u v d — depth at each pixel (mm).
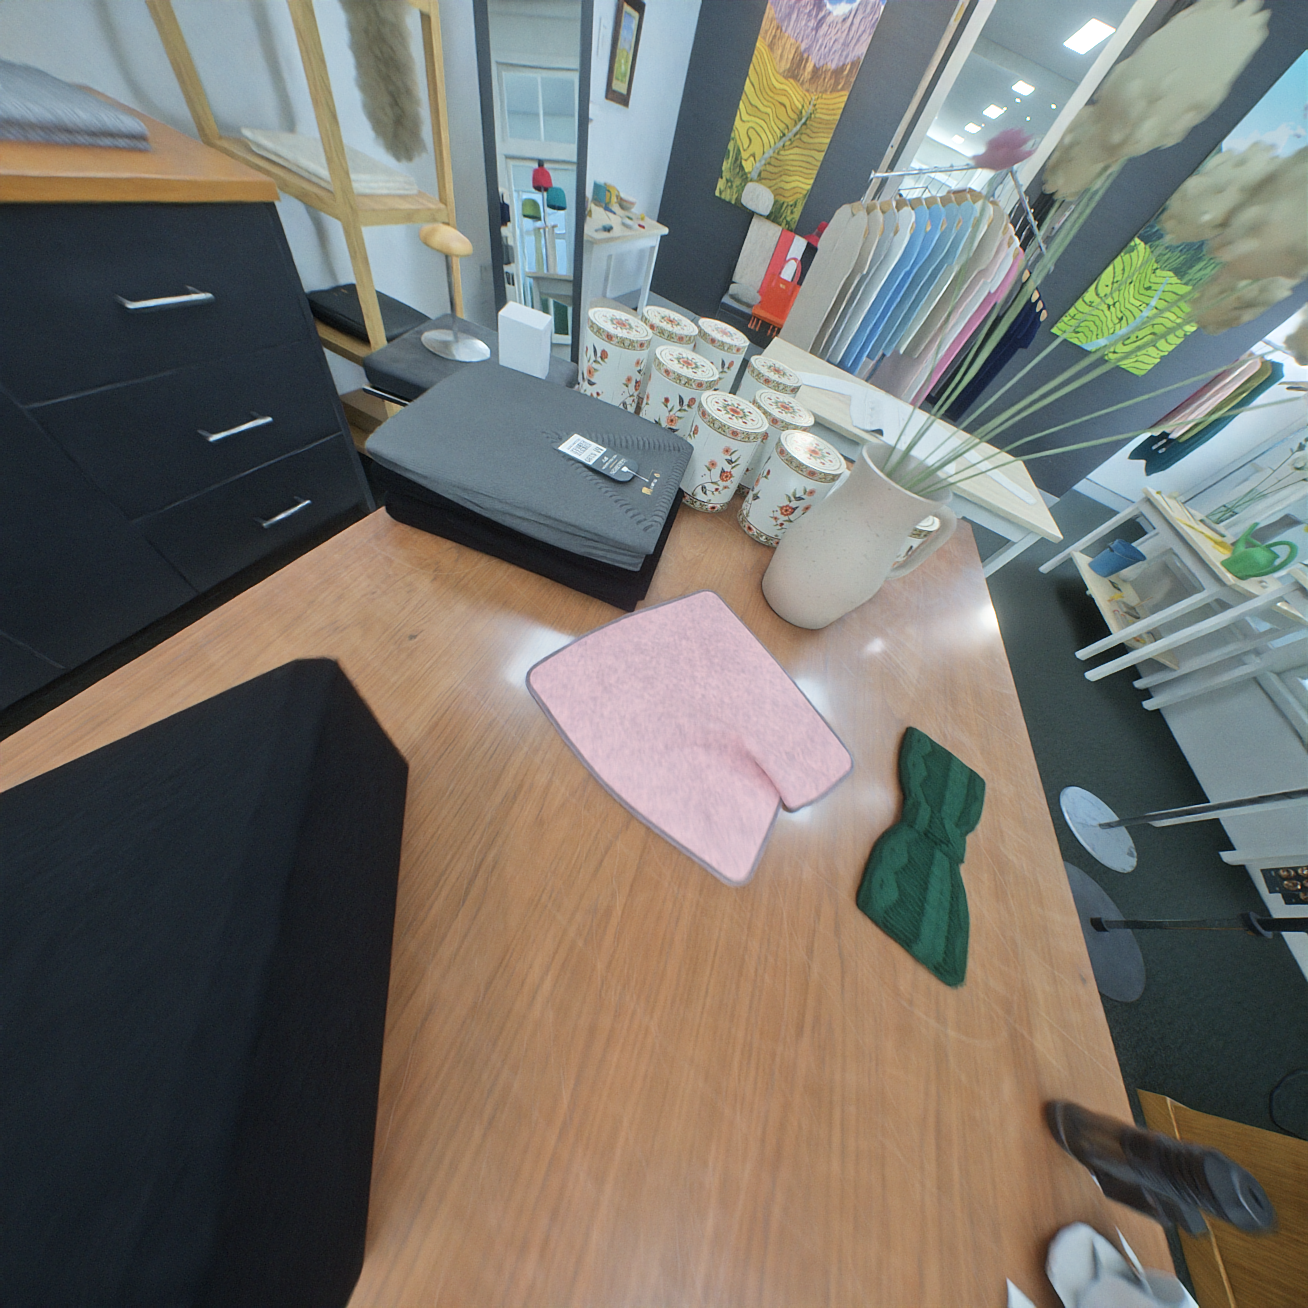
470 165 1730
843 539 422
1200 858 1791
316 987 150
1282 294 297
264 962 123
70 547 848
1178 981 1410
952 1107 283
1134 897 1563
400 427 380
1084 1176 282
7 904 166
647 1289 204
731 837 343
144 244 752
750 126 2902
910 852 372
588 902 289
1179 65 190
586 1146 225
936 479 416
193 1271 93
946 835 382
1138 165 2489
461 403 429
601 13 1978
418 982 242
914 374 2325
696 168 3162
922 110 3289
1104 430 3370
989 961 349
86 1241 96
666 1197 223
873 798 409
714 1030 269
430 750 316
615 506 406
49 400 739
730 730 372
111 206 701
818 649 512
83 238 690
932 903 349
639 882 306
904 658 551
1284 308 2656
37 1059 125
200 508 1026
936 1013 314
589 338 595
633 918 292
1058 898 405
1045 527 1446
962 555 783
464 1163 210
